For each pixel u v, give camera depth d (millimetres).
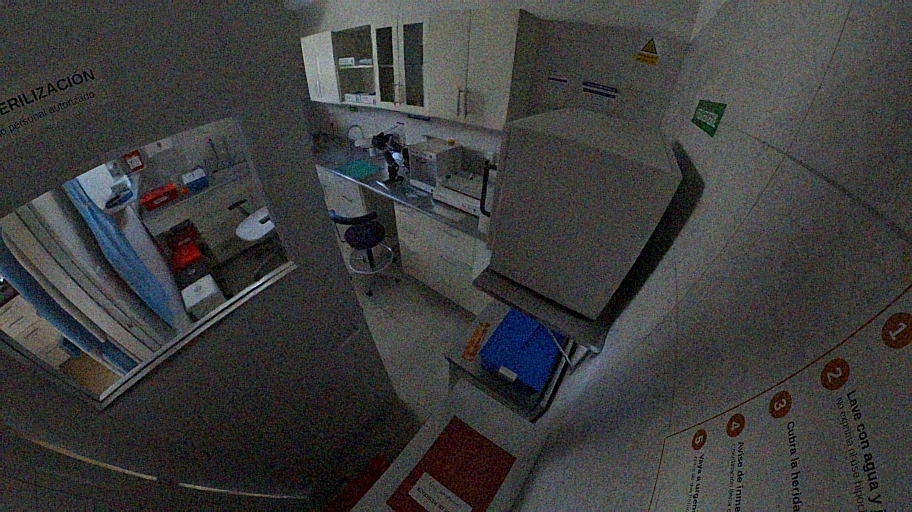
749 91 218
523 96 1401
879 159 50
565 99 1355
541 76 1358
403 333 1966
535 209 501
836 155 80
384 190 1917
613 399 308
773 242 131
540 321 576
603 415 308
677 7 782
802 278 94
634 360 312
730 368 129
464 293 1971
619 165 364
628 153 364
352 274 2305
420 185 1922
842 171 75
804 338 79
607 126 539
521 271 612
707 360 160
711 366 151
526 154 450
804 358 75
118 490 236
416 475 436
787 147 133
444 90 1469
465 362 908
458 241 1691
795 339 85
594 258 476
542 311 583
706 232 258
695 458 113
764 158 167
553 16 1126
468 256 1710
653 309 336
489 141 1809
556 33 1173
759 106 189
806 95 111
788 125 134
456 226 1594
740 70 253
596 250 465
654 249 470
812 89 103
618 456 206
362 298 2206
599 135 442
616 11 948
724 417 110
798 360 78
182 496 385
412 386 1645
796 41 120
